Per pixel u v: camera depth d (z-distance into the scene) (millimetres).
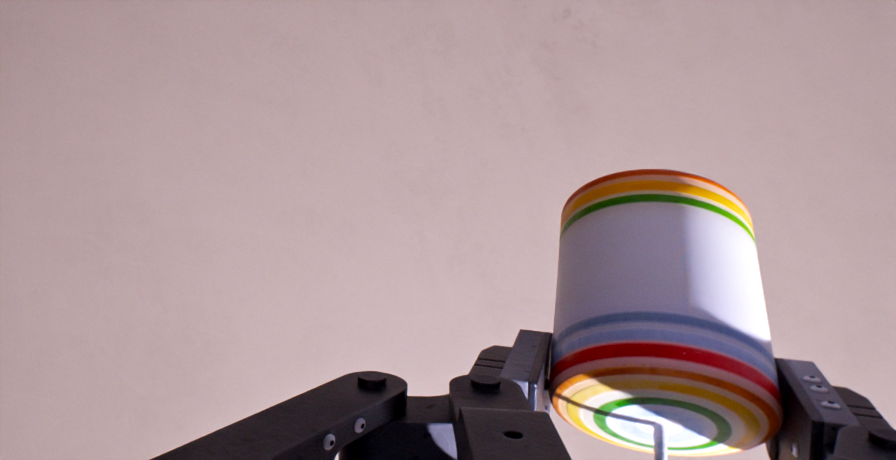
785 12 396
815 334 345
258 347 424
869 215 354
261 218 450
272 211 449
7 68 552
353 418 121
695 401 139
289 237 440
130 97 509
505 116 424
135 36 525
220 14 508
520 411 112
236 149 470
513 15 443
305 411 123
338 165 445
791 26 393
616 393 144
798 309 351
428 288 406
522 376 142
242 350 426
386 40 463
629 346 141
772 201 369
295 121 464
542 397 151
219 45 500
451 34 451
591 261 162
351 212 433
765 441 146
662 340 140
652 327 142
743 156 379
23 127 529
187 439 419
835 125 371
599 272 158
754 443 147
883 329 338
